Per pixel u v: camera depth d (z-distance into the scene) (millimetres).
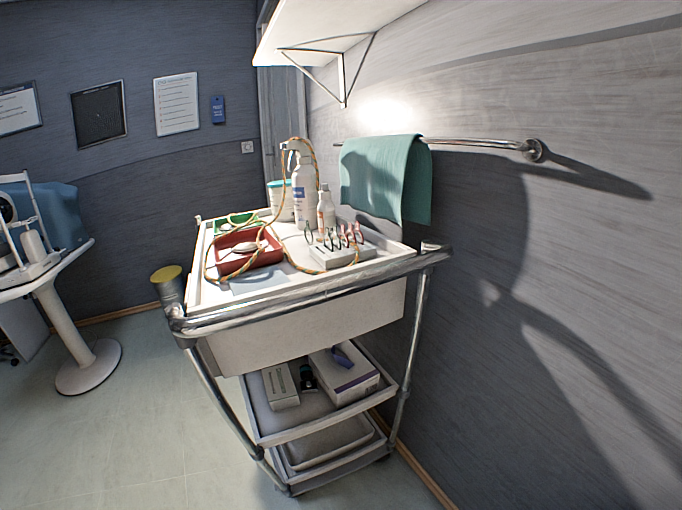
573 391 227
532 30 173
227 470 681
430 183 401
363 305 410
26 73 685
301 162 553
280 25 363
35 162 911
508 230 312
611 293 181
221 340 317
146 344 1318
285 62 585
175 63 1180
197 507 523
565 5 129
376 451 696
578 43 138
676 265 114
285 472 573
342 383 516
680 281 112
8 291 506
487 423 389
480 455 406
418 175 413
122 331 1413
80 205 1192
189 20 1078
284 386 538
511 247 313
